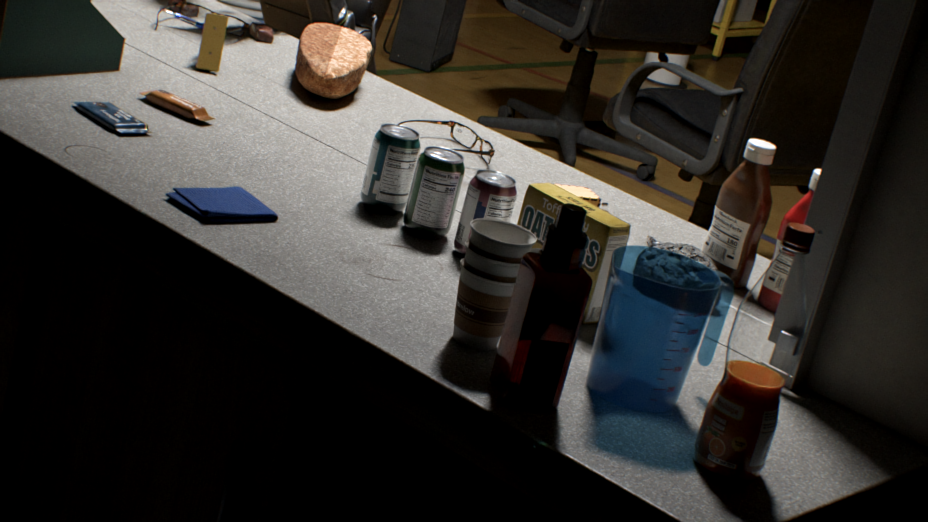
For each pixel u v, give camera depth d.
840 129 2.416
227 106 3.071
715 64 8.732
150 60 3.210
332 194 2.791
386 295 2.470
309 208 2.711
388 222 2.735
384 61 7.375
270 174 2.809
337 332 2.345
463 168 2.691
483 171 2.669
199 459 2.611
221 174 2.757
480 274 2.334
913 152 2.394
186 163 2.765
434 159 2.673
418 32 7.336
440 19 7.300
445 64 7.556
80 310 2.733
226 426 2.571
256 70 3.306
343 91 3.216
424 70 7.366
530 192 2.583
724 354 2.563
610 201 3.086
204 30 3.213
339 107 3.217
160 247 2.526
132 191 2.605
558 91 7.583
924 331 2.409
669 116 5.320
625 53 8.502
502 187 2.628
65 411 2.776
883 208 2.427
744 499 2.151
